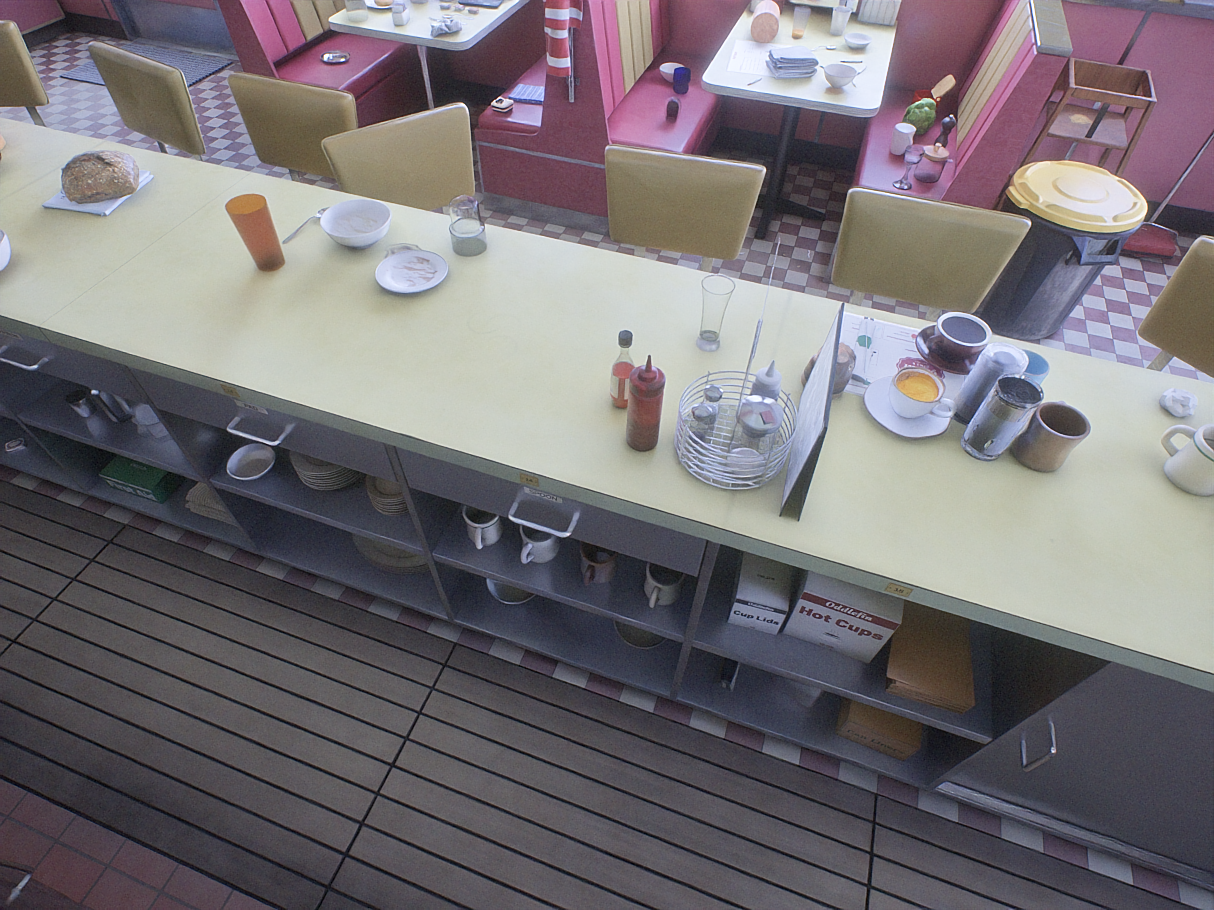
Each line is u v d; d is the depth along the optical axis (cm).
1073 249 251.3
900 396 122.4
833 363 103.7
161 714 182.3
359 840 164.1
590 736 180.6
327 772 174.8
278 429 140.5
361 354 136.8
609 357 137.5
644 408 112.8
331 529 206.0
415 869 160.4
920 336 140.6
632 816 168.5
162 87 215.1
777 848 164.6
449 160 204.1
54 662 190.8
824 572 110.7
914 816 169.7
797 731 170.2
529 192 328.7
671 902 157.2
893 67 334.7
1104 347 285.5
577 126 295.7
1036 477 119.6
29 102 249.9
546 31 260.5
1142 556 109.5
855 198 172.0
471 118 409.9
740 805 171.6
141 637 196.0
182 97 216.7
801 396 129.6
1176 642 100.1
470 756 176.8
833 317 147.0
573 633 185.9
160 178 178.9
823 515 113.5
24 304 144.8
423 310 146.0
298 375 132.6
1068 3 295.3
